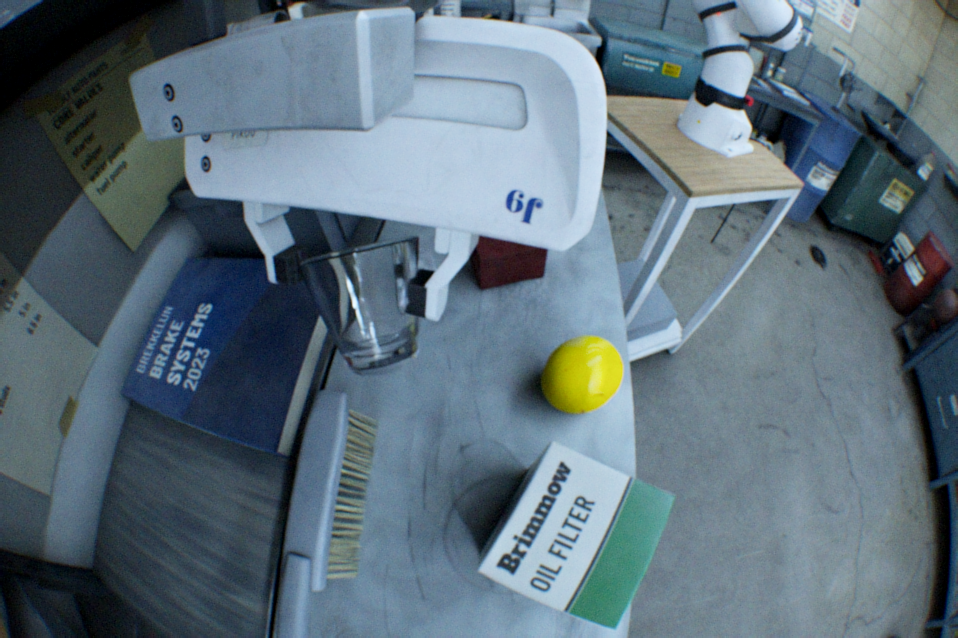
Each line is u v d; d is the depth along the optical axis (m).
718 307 1.491
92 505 0.195
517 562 0.150
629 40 1.308
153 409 0.271
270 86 0.056
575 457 0.184
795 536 0.838
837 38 1.120
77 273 0.215
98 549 0.172
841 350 1.315
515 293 0.395
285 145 0.118
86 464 0.204
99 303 0.252
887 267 1.685
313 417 0.251
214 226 0.380
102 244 0.249
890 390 1.126
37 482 0.120
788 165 1.755
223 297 0.355
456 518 0.261
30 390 0.140
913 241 1.407
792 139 1.644
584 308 0.383
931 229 1.177
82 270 0.222
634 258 1.662
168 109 0.061
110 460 0.246
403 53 0.064
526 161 0.108
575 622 0.204
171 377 0.291
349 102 0.058
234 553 0.221
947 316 0.843
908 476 0.799
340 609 0.206
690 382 1.278
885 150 1.271
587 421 0.310
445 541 0.249
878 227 1.668
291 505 0.209
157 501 0.233
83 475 0.195
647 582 0.852
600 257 0.427
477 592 0.223
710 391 1.249
